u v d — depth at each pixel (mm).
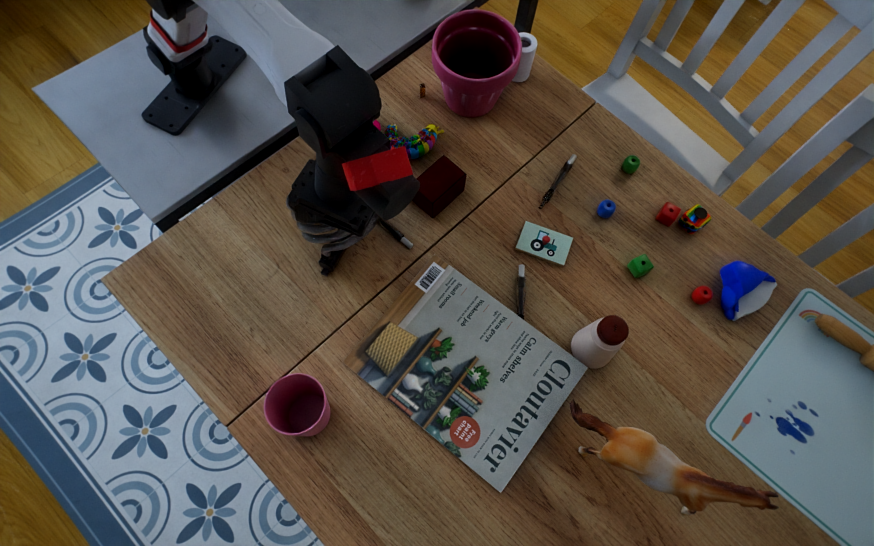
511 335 834
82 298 1602
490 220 923
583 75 1996
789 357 861
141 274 857
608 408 819
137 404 1504
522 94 1021
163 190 902
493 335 834
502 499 766
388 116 988
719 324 877
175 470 1449
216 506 1423
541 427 793
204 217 898
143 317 833
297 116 550
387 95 1005
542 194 946
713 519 772
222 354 819
